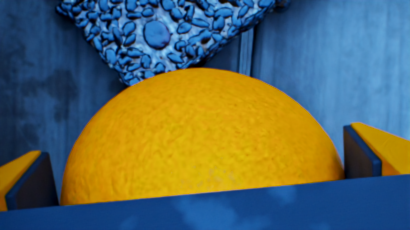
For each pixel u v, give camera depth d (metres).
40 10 0.211
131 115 0.151
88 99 0.214
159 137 0.145
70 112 0.214
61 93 0.214
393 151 0.138
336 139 0.217
